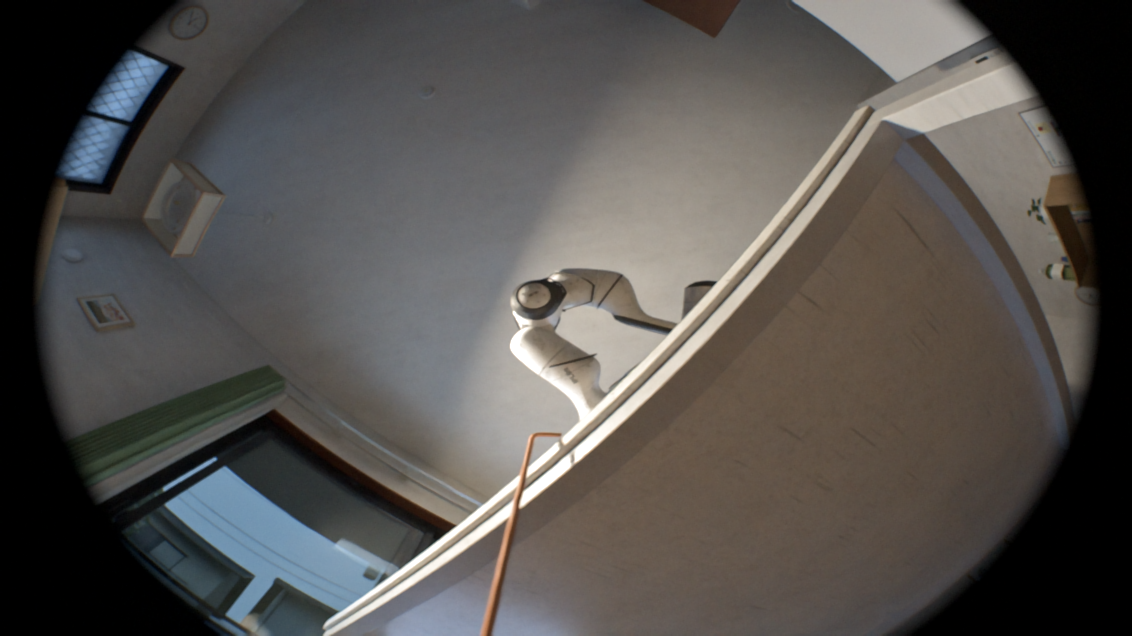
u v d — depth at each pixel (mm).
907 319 391
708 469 419
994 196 1447
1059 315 1501
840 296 388
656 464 418
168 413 990
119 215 1669
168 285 1727
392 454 1814
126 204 1680
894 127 315
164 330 1453
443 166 1883
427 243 1939
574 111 1836
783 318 393
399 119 1844
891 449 418
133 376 1081
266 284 1979
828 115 1801
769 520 433
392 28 1751
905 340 395
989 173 1352
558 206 1908
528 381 2034
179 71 1354
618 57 1784
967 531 457
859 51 1715
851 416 409
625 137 1853
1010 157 1128
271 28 1685
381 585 488
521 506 384
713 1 1140
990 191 1448
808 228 337
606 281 857
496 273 1958
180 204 1250
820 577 458
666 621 470
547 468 420
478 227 1926
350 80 1804
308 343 2025
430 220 1923
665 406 363
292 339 2024
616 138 1855
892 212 373
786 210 386
